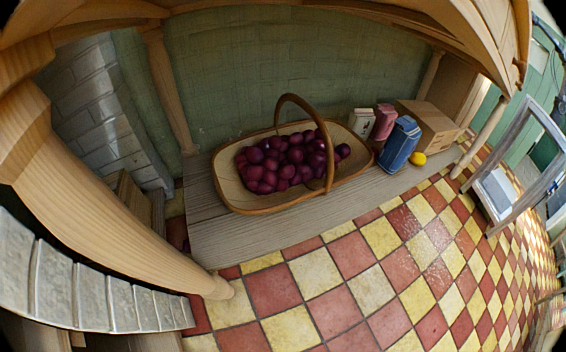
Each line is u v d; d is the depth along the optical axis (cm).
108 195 9.7
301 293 52.0
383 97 89.8
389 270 55.4
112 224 9.5
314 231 45.9
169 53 40.1
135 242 11.9
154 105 50.4
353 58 64.7
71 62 17.7
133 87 41.8
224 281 38.7
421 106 69.3
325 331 43.6
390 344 37.8
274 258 59.3
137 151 49.1
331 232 65.7
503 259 46.8
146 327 21.4
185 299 44.7
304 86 69.3
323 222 47.5
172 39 37.2
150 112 51.4
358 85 77.8
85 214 7.1
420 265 55.2
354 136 55.5
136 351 23.9
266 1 34.5
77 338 6.7
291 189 50.7
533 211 63.3
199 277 25.0
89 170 8.3
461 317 36.6
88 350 16.5
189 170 57.8
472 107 76.7
